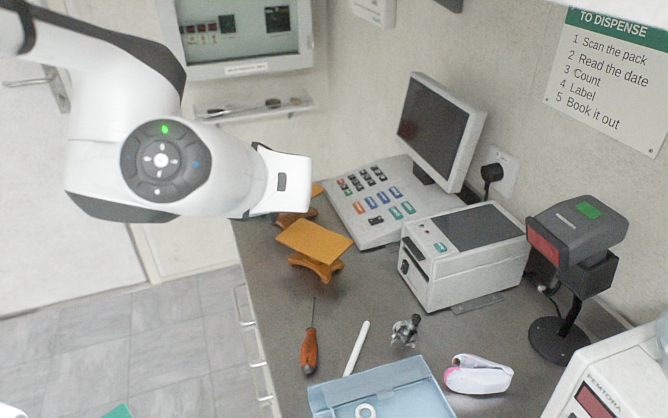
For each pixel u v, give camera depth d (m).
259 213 0.475
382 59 1.260
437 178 0.878
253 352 1.741
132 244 1.903
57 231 1.750
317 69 1.749
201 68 1.451
